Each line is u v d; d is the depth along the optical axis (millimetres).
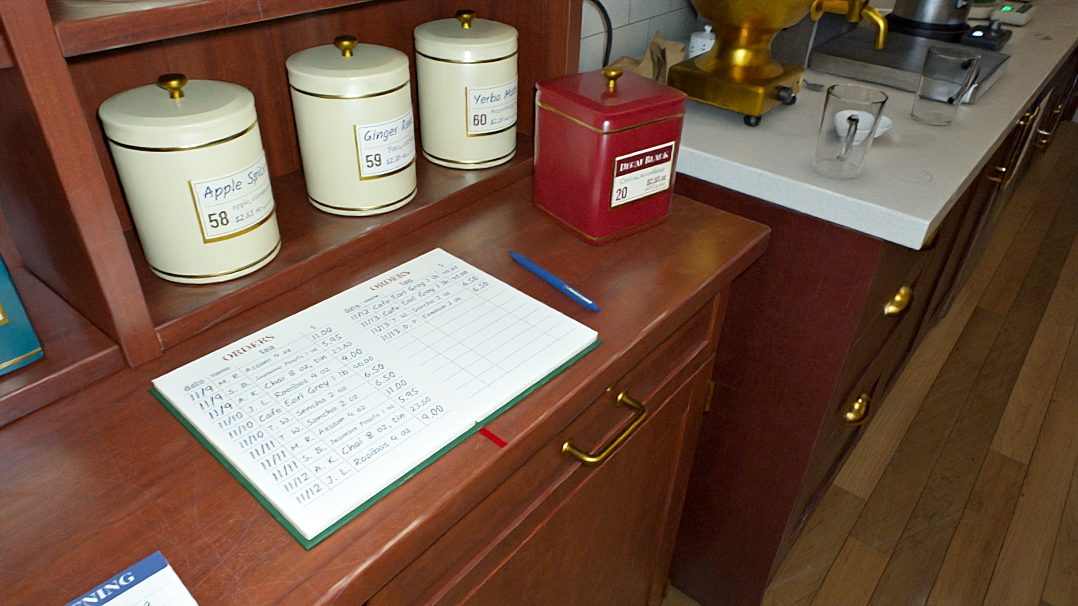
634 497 955
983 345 2209
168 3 528
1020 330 2283
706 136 1063
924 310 1773
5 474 507
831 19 1381
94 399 573
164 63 714
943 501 1693
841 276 959
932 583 1509
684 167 1039
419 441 532
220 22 555
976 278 2536
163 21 523
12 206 618
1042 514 1672
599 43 1285
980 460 1807
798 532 1399
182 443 537
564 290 717
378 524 484
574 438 726
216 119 598
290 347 617
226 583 444
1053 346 2219
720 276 776
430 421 549
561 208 821
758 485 1212
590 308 696
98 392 579
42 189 543
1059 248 2740
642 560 1107
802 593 1478
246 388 572
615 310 701
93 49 495
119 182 724
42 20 461
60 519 478
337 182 762
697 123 1106
